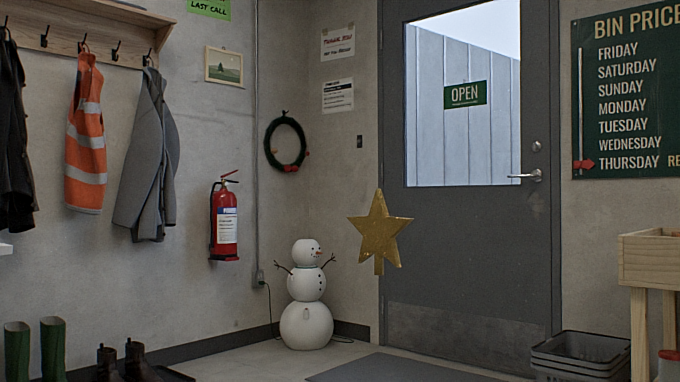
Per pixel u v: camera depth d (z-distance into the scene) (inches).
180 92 114.53
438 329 115.79
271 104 133.66
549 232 99.90
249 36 128.66
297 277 123.07
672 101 86.63
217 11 121.73
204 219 118.71
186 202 115.36
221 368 110.08
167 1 112.43
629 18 90.91
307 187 142.84
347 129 134.18
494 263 107.23
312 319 121.23
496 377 103.87
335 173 136.86
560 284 98.52
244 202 127.06
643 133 89.42
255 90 128.91
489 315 107.90
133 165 101.79
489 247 107.96
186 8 115.77
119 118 104.43
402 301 122.23
